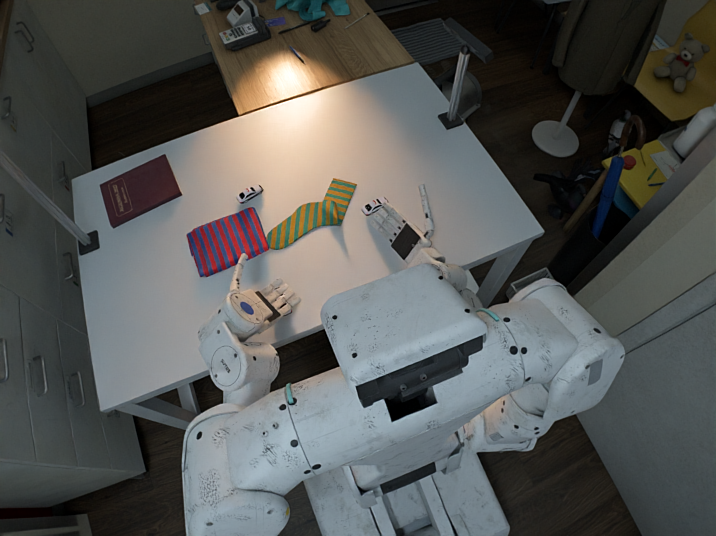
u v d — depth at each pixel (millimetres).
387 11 2809
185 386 1489
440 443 593
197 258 1095
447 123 1280
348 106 1334
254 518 412
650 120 2348
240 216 1141
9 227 1178
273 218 1151
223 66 1482
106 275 1083
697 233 839
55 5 1880
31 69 1667
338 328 368
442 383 437
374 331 351
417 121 1301
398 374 383
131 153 2279
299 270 1080
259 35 1513
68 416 1140
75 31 2046
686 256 888
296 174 1216
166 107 2433
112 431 1357
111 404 934
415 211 1153
